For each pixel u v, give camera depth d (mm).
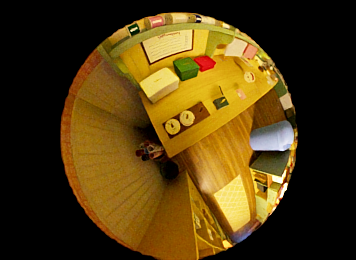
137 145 953
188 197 565
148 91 464
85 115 316
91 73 203
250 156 1319
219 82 548
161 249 132
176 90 555
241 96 504
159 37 277
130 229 224
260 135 1039
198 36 338
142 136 1245
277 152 769
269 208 480
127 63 353
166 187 1018
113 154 499
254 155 1313
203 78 557
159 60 459
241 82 543
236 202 1219
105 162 391
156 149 738
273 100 1403
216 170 1340
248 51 344
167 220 381
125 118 897
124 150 659
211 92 541
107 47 103
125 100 663
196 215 531
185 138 516
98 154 357
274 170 602
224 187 1289
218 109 501
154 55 404
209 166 1356
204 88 547
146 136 1390
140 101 811
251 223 983
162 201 679
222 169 1335
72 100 163
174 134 501
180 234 234
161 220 396
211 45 404
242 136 1373
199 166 1365
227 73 557
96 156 334
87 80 213
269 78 529
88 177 213
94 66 188
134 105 807
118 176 440
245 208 1161
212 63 495
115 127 664
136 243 147
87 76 196
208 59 500
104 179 316
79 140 231
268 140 834
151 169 972
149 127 1479
